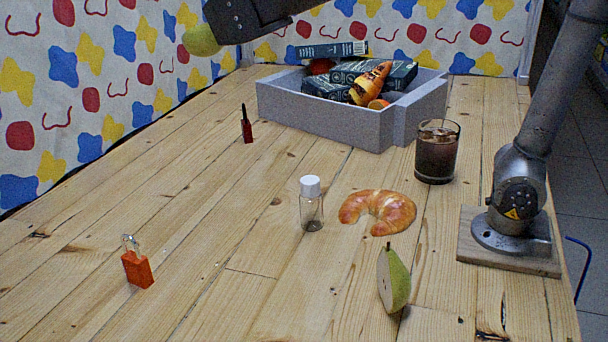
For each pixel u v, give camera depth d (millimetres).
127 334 580
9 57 812
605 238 1875
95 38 996
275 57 1620
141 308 618
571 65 537
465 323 571
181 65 1315
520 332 555
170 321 596
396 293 551
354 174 909
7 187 841
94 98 1012
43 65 882
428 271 656
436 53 1425
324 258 691
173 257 709
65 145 958
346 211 772
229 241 738
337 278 652
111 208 841
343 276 655
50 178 917
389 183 873
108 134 1068
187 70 1344
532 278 634
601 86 3167
